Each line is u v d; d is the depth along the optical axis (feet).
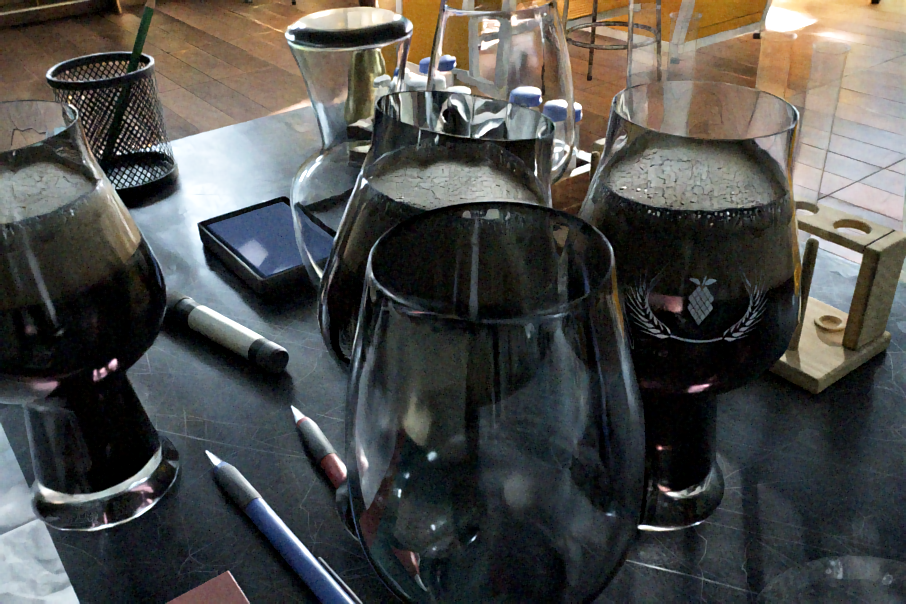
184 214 2.169
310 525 1.243
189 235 2.066
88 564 1.197
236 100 11.386
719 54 12.277
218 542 1.222
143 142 2.226
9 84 12.453
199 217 2.150
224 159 2.478
